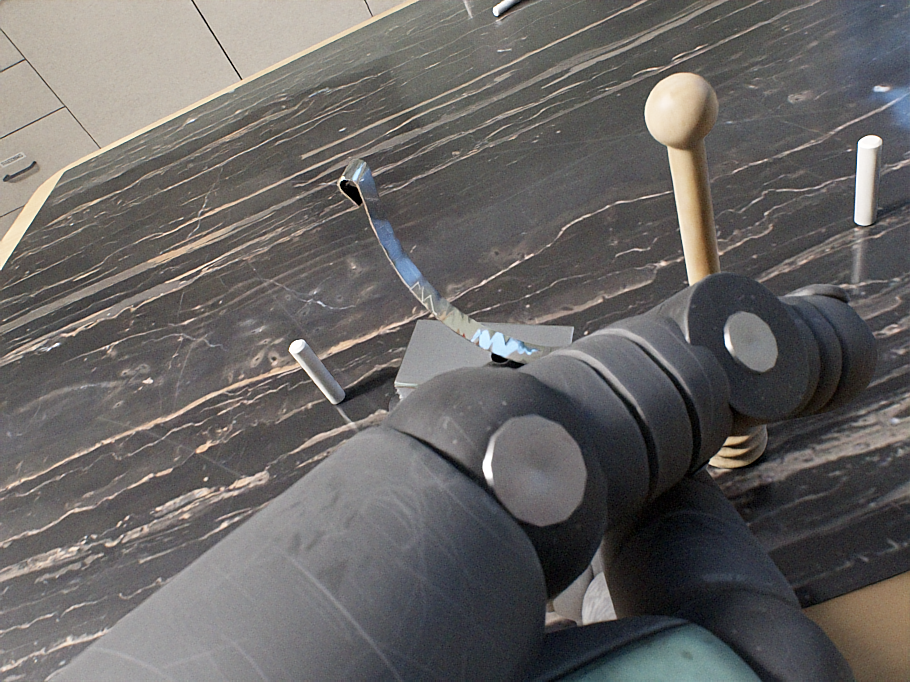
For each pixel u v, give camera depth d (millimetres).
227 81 1942
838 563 151
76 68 1841
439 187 341
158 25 1812
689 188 121
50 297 429
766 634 70
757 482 171
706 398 85
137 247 434
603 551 101
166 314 354
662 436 81
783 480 169
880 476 161
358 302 295
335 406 252
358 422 242
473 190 327
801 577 152
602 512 74
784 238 228
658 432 80
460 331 187
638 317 94
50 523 266
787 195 242
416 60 487
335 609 54
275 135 485
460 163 351
